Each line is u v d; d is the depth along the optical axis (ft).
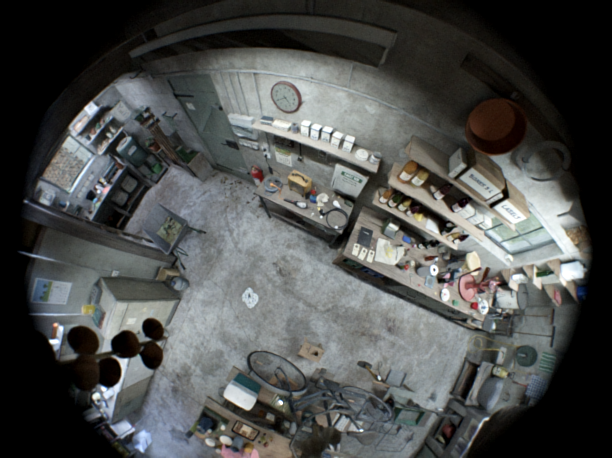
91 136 4.876
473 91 1.499
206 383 6.149
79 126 3.704
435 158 2.711
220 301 7.599
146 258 6.144
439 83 1.757
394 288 6.911
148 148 8.573
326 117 3.637
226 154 7.600
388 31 0.606
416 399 5.878
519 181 1.995
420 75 1.827
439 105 2.080
